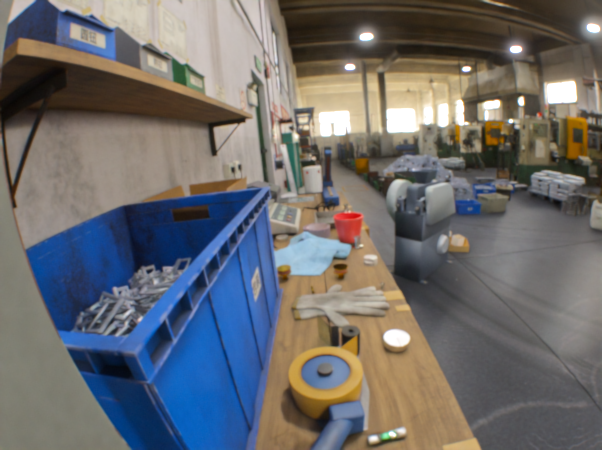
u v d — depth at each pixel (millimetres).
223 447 254
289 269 807
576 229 3017
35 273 384
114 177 722
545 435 838
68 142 536
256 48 3154
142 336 150
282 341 561
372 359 485
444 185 2236
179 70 688
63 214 527
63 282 452
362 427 338
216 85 1656
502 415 1035
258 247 531
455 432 314
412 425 342
